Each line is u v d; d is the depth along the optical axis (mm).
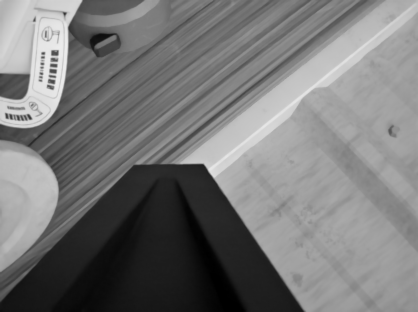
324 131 467
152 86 460
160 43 474
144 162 436
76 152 451
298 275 440
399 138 464
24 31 193
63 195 440
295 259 445
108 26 321
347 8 452
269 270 52
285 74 452
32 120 230
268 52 451
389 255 431
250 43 457
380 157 442
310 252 444
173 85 456
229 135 471
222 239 57
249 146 481
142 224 65
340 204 454
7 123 239
